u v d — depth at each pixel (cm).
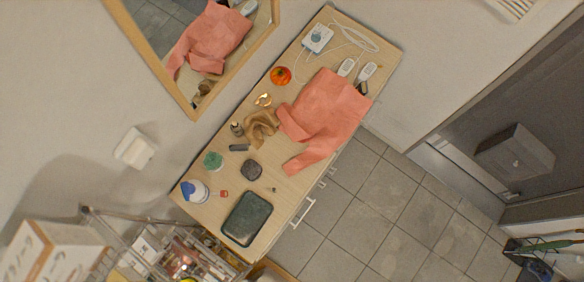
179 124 92.3
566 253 160.2
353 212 204.7
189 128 99.6
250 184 114.2
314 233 201.6
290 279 194.1
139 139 72.0
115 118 64.7
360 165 212.2
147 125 77.7
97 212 69.2
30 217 53.7
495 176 187.0
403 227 201.9
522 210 179.4
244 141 118.0
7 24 30.7
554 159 130.8
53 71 42.7
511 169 153.8
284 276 194.5
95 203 75.1
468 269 193.7
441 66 122.4
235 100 118.4
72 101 50.4
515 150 139.7
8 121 38.8
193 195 101.9
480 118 155.1
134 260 90.3
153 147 76.6
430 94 142.5
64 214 64.8
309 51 126.9
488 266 193.5
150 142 80.0
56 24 38.2
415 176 210.1
